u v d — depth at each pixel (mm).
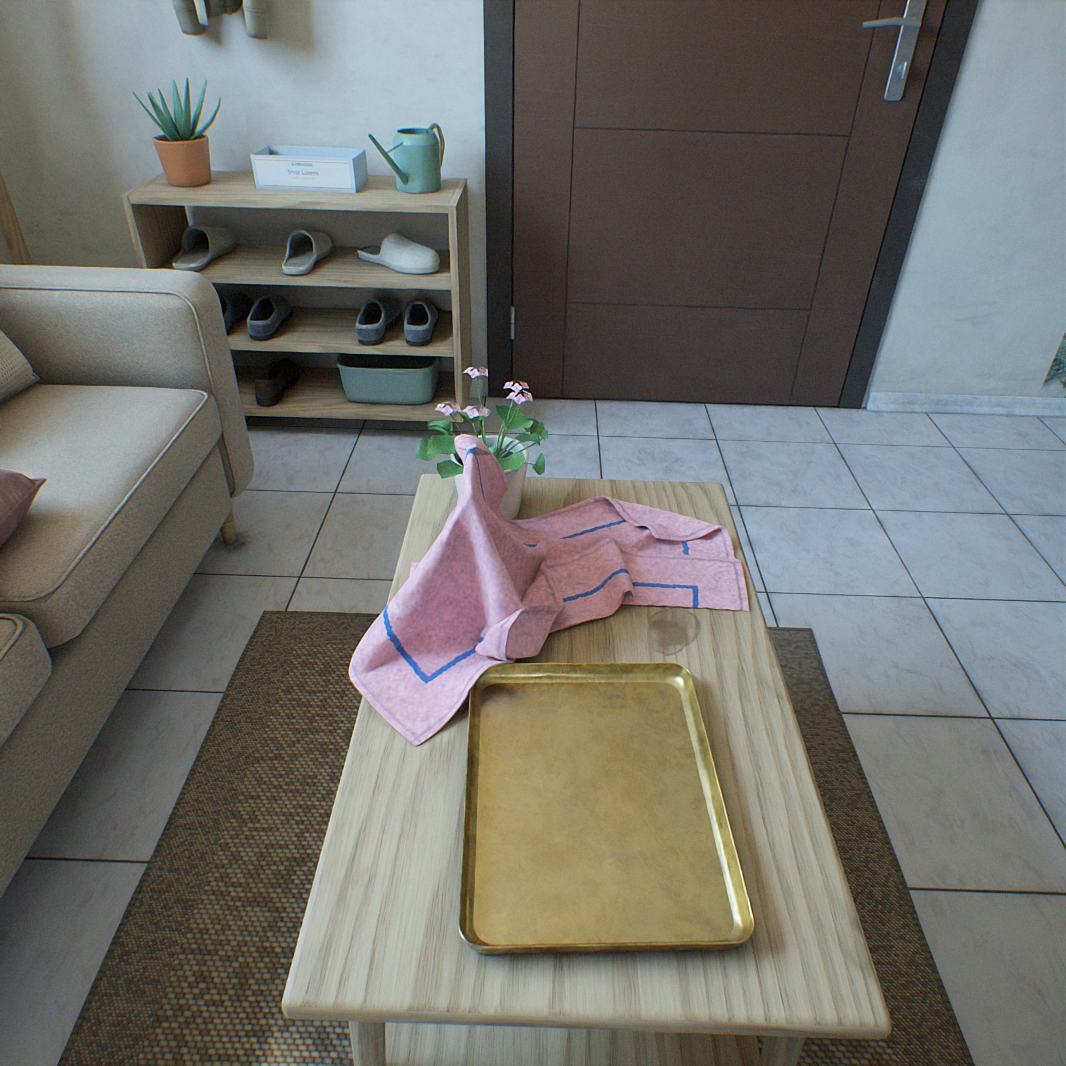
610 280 2186
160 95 1820
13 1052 955
